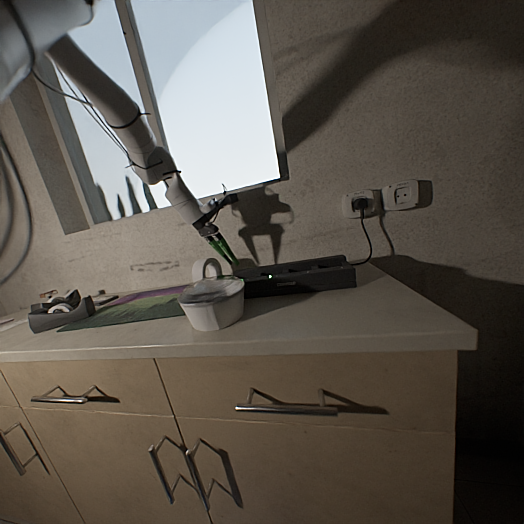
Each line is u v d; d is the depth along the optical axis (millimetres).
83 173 1014
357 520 395
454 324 270
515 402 692
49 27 185
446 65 516
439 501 342
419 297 357
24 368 506
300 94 597
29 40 165
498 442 732
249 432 396
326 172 635
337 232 674
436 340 265
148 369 411
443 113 540
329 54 559
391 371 301
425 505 351
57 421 537
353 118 585
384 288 420
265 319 389
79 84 301
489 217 577
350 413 335
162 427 450
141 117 381
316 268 495
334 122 597
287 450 387
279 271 557
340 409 337
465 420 746
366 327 302
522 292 606
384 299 374
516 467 711
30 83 881
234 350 339
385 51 533
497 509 630
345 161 617
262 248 743
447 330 262
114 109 341
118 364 427
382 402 317
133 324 499
